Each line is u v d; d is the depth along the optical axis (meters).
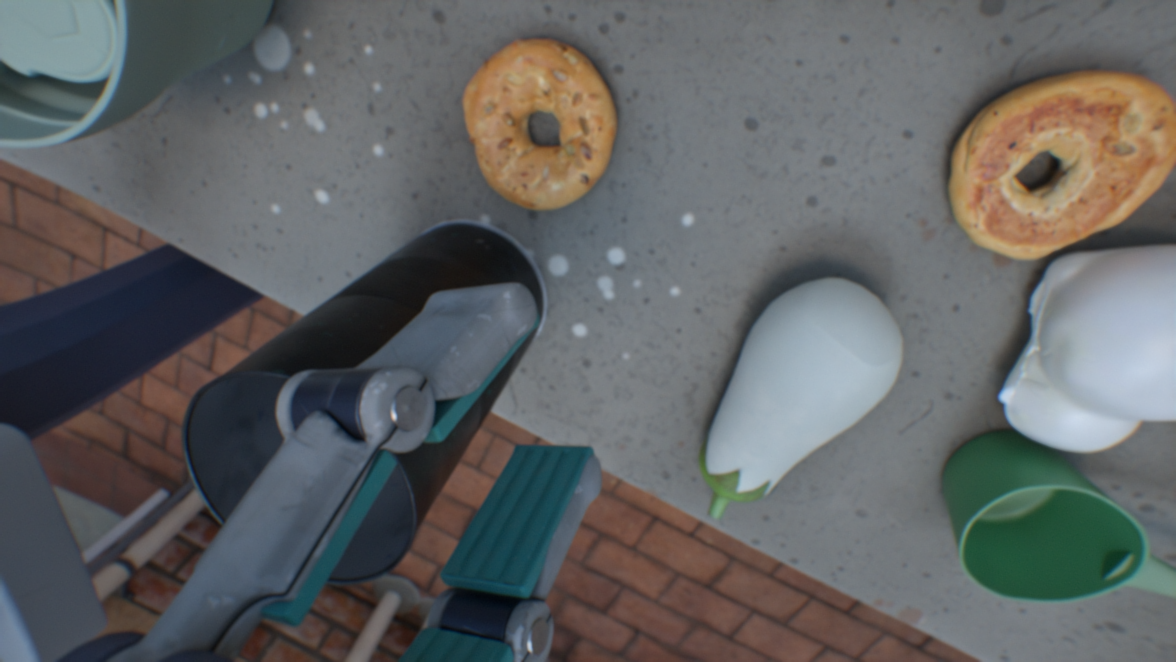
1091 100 0.284
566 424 0.453
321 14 0.365
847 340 0.309
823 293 0.322
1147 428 0.371
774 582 1.504
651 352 0.415
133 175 0.437
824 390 0.317
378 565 0.265
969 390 0.383
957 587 0.445
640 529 1.515
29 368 0.480
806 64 0.327
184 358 1.582
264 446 0.298
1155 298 0.282
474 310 0.139
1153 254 0.294
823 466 0.425
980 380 0.379
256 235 0.437
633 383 0.427
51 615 0.357
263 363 0.234
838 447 0.417
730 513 0.457
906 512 0.428
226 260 0.451
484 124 0.345
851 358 0.309
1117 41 0.298
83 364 0.519
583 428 0.451
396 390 0.109
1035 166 0.324
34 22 0.265
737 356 0.404
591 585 1.625
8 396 0.471
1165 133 0.287
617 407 0.438
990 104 0.304
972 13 0.302
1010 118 0.293
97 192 0.450
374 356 0.122
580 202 0.382
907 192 0.343
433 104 0.375
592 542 1.563
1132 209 0.301
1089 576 0.357
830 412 0.324
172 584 1.623
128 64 0.245
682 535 1.499
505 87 0.336
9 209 1.490
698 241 0.378
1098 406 0.309
